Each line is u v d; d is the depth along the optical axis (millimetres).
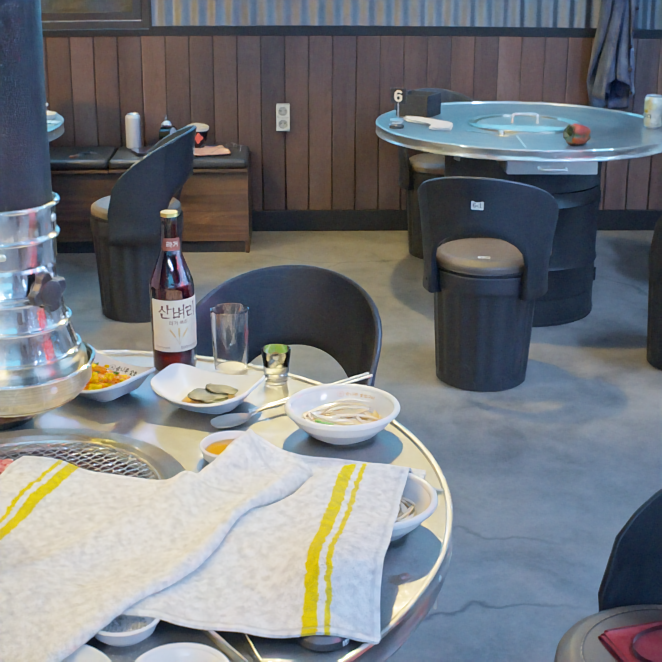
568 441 3396
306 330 2591
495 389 3748
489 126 4316
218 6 5304
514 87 5475
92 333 4250
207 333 2543
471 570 2717
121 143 5486
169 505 1472
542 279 3667
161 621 1269
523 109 4745
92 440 1703
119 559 1365
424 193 3603
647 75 5480
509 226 3507
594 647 1689
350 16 5339
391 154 5554
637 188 5656
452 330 3721
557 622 2512
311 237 5546
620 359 4034
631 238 5578
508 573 2704
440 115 4574
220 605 1265
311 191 5595
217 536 1356
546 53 5429
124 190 4132
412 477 1508
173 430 1748
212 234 5232
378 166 5573
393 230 5674
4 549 1389
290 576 1286
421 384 3808
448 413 3586
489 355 3702
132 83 5395
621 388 3783
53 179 5121
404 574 1367
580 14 5383
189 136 4202
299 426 1698
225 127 5479
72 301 4603
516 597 2607
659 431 3464
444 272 3671
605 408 3627
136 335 4234
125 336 4223
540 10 5377
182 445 1698
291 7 5331
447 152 3983
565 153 3882
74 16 5324
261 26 5336
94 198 5157
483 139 4081
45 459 1600
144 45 5341
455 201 3509
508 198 3469
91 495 1529
